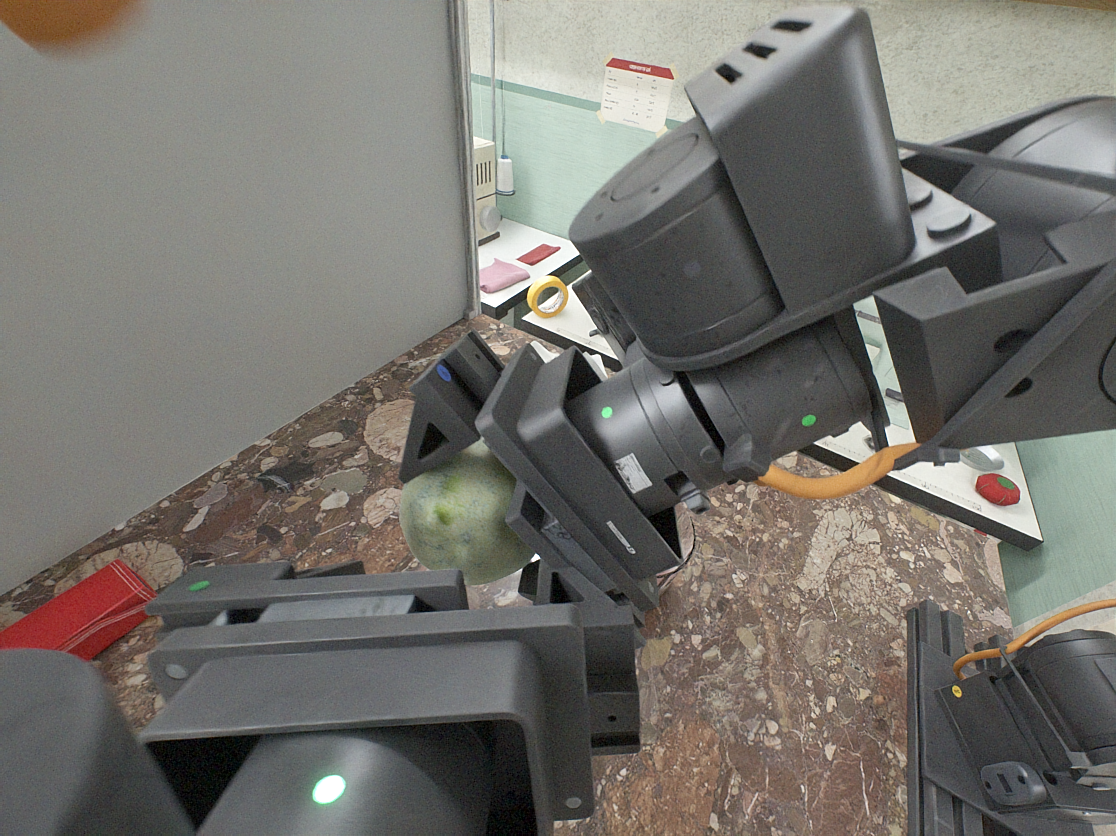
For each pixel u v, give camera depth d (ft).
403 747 0.291
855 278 0.336
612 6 3.785
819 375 0.418
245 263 1.750
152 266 1.503
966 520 2.843
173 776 0.316
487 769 0.338
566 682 0.357
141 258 1.469
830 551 2.039
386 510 1.937
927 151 0.382
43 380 1.389
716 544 1.998
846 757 1.458
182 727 0.290
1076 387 0.328
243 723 0.290
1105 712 0.996
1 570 1.498
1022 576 2.919
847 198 0.299
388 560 1.773
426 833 0.262
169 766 0.313
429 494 0.616
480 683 0.308
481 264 4.521
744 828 1.301
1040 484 3.142
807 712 1.542
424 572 0.412
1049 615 2.589
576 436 0.460
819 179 0.293
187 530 1.771
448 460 0.649
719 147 0.287
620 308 0.424
